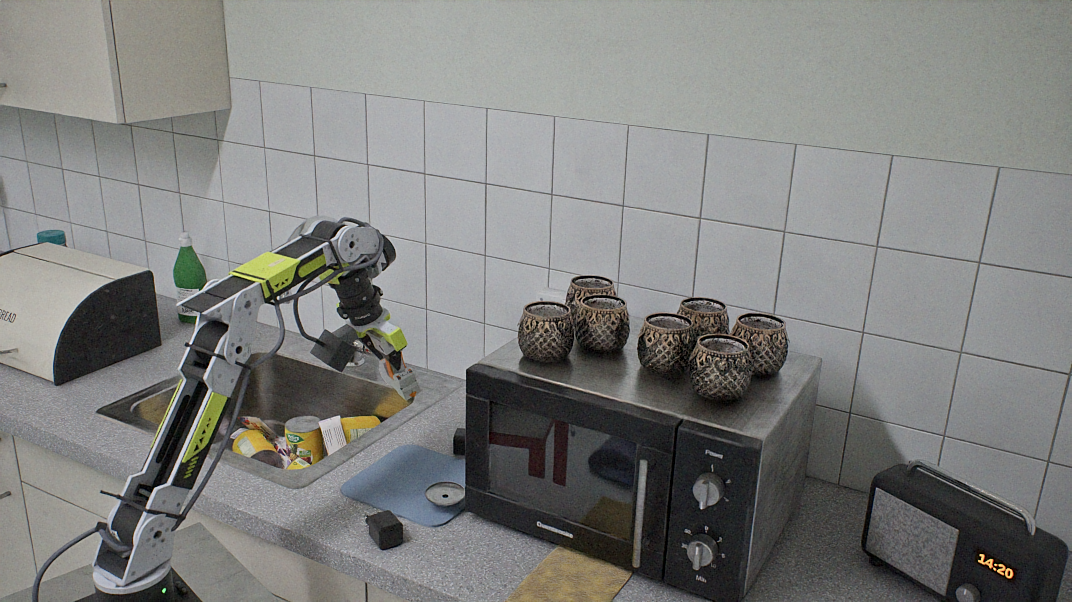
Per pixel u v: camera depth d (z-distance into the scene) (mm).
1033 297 1413
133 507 1239
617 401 1336
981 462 1522
